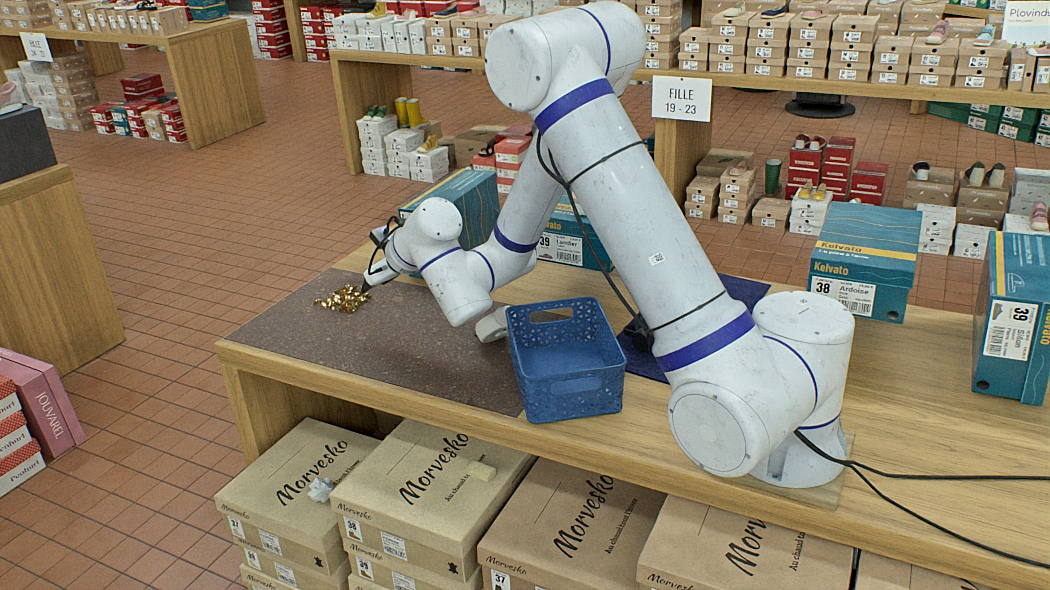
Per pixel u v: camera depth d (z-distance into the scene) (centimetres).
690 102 397.8
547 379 149.3
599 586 143.4
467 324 189.1
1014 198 396.7
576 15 123.3
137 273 407.7
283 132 616.0
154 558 236.1
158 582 228.0
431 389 166.4
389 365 175.2
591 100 118.6
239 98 615.5
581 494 164.4
